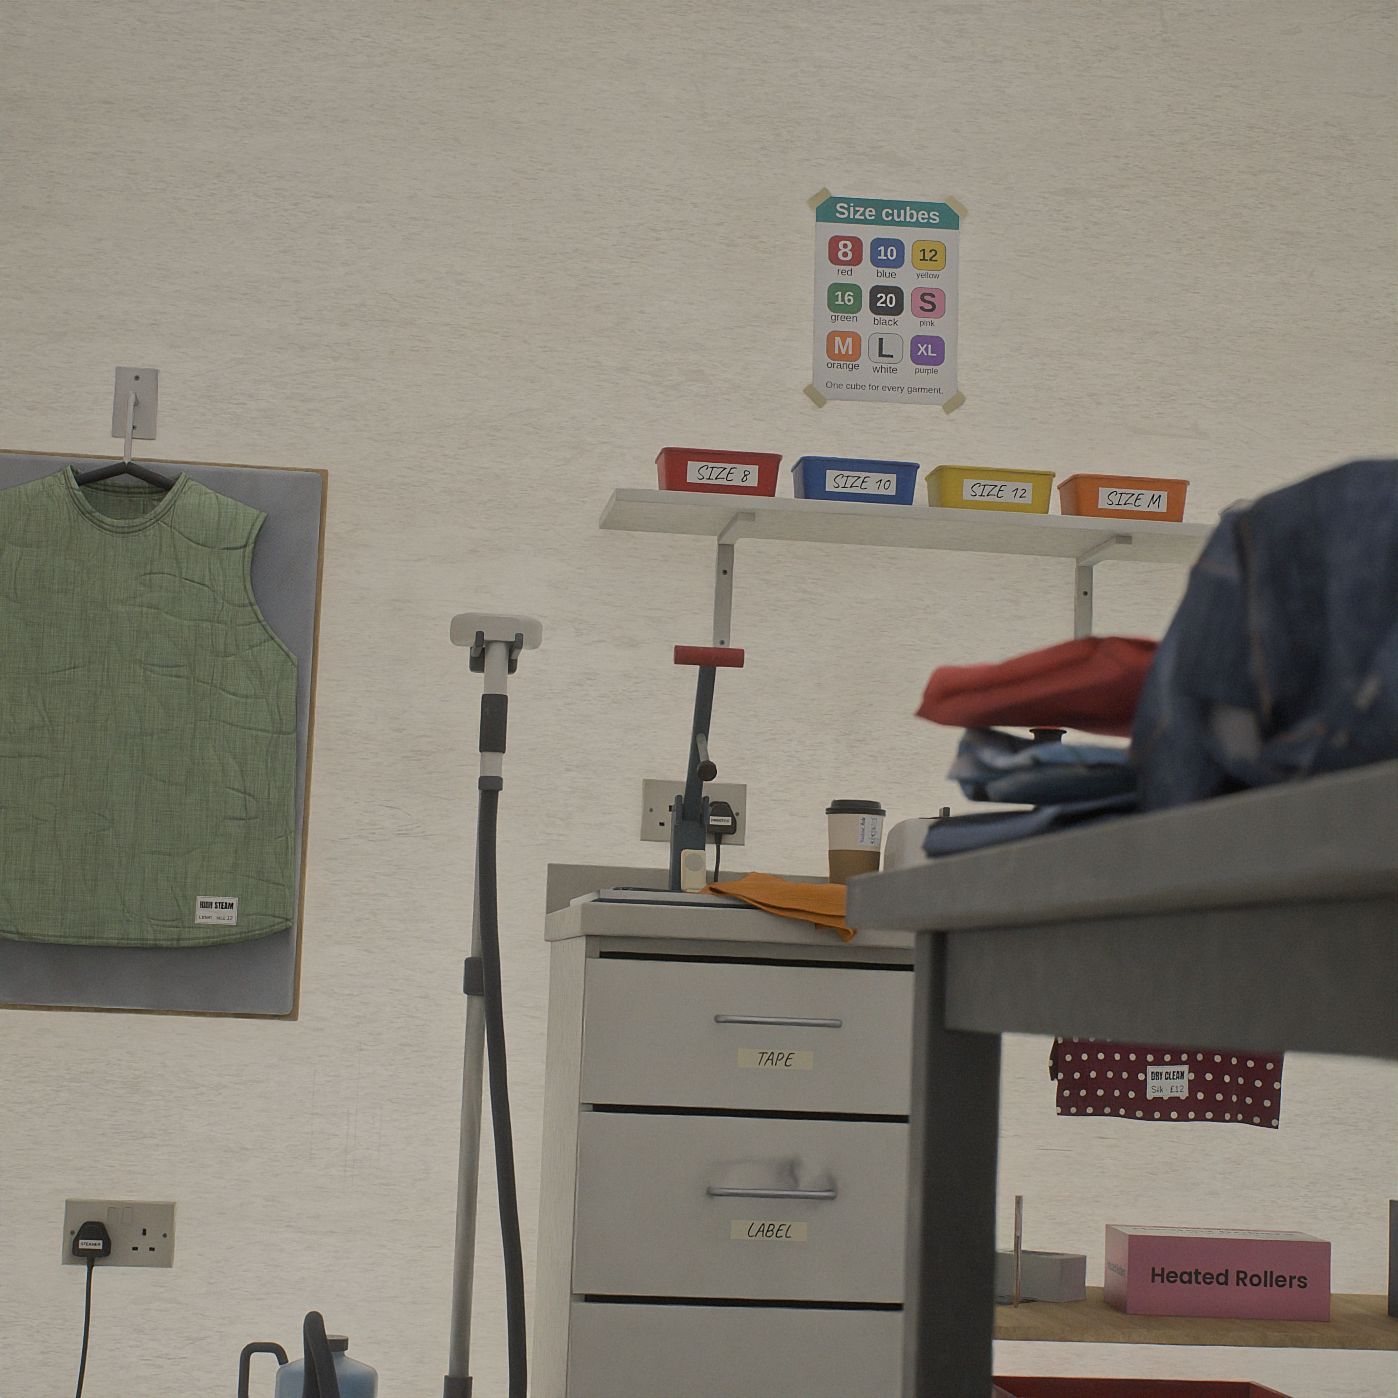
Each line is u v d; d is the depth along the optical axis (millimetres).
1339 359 4112
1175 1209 3952
